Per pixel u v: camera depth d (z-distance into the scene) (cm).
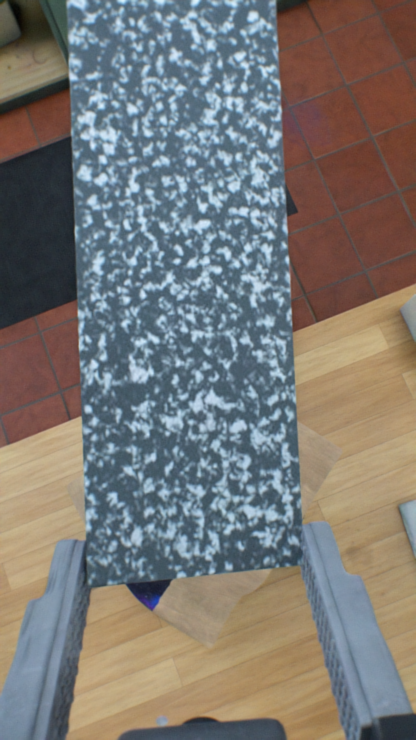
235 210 19.4
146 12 19.1
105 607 76.6
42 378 168.8
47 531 78.6
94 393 18.2
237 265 19.3
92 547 17.9
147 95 19.0
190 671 74.7
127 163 18.8
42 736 13.1
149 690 74.6
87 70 18.6
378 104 177.4
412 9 182.1
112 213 18.6
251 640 74.9
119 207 18.6
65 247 174.6
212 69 19.5
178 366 18.7
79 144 18.5
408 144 174.7
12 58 173.3
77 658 16.6
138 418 18.4
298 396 79.8
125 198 18.7
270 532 19.1
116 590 76.8
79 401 167.1
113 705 74.5
